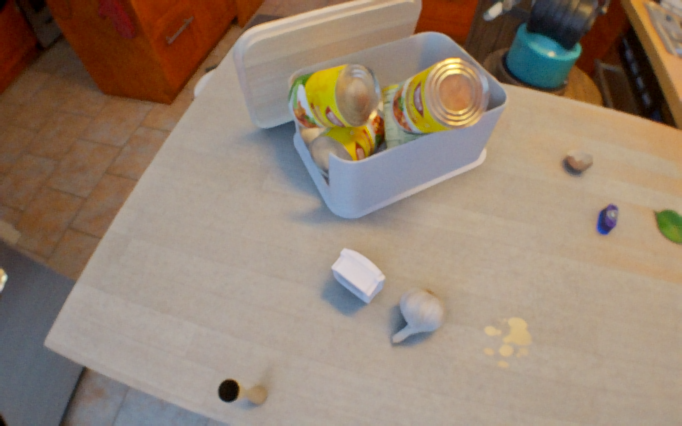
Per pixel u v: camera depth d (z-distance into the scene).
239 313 0.419
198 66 2.084
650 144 0.565
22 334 0.848
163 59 1.660
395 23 0.476
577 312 0.416
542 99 0.616
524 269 0.447
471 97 0.355
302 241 0.468
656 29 0.780
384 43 0.505
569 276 0.441
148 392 0.370
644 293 0.426
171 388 0.373
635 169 0.535
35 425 0.896
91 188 1.631
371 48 0.499
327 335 0.406
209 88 0.629
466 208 0.495
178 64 1.793
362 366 0.388
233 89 0.626
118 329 0.406
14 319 0.817
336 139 0.442
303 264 0.451
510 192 0.509
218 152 0.549
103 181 1.653
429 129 0.389
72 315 0.412
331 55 0.479
